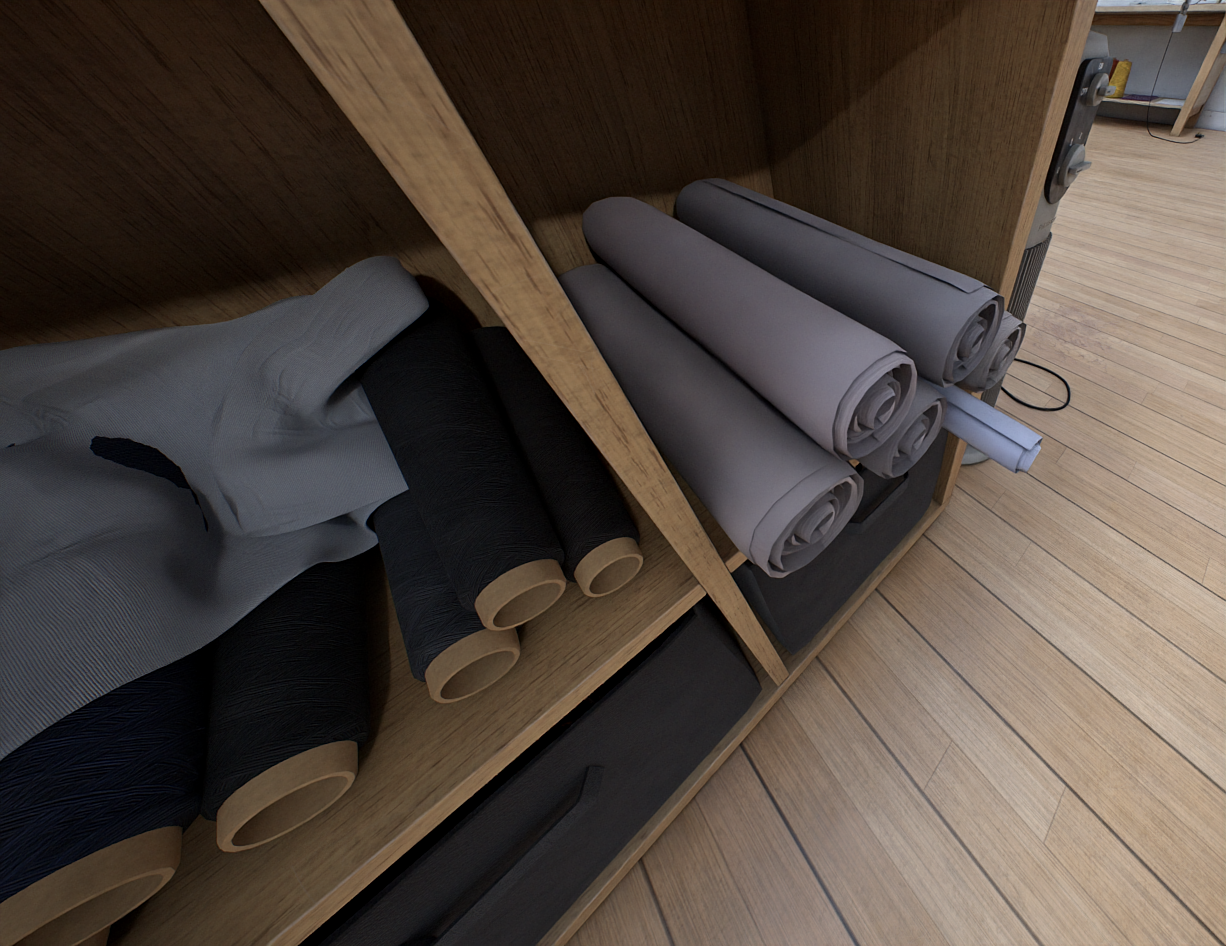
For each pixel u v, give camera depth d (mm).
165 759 154
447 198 95
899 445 292
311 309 235
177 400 225
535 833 263
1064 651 573
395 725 202
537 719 204
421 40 300
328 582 219
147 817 143
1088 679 549
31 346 196
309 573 217
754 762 483
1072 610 614
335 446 238
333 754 175
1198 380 1026
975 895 411
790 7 403
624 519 255
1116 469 813
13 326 242
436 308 313
